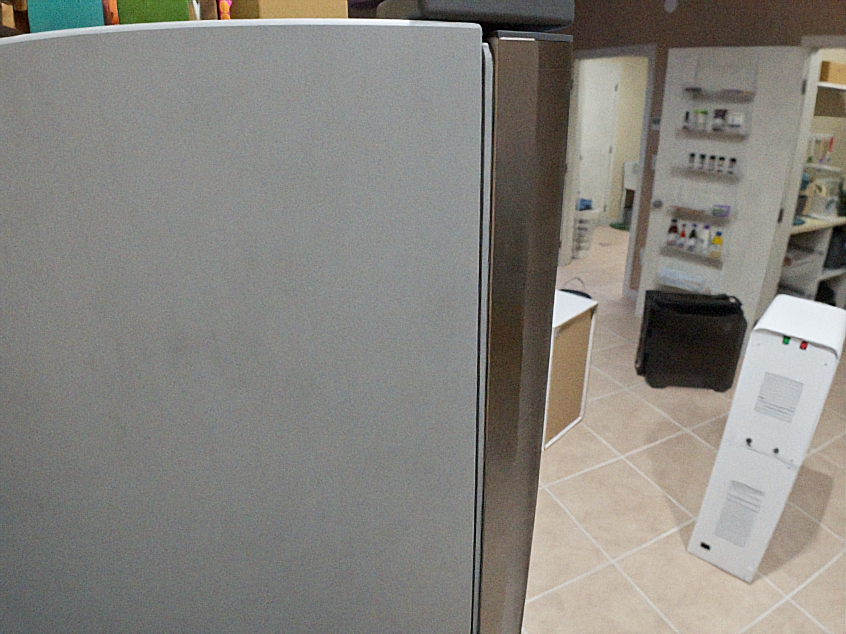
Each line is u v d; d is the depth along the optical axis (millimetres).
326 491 443
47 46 251
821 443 2451
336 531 465
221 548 420
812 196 3435
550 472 2379
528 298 460
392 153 357
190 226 320
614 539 1991
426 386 446
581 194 6422
